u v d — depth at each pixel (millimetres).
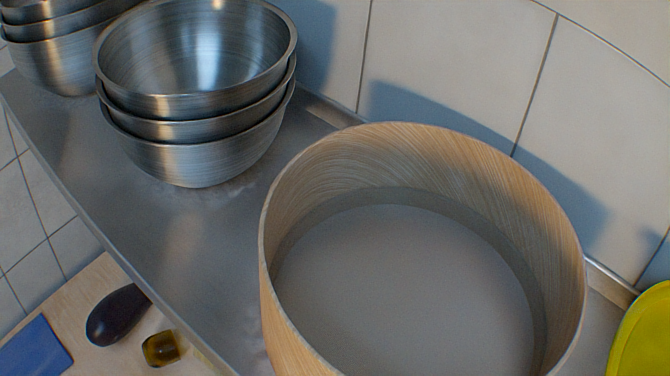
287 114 631
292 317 399
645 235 404
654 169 368
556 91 412
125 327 1071
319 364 290
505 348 391
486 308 446
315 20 564
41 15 470
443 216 497
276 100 466
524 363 381
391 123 465
